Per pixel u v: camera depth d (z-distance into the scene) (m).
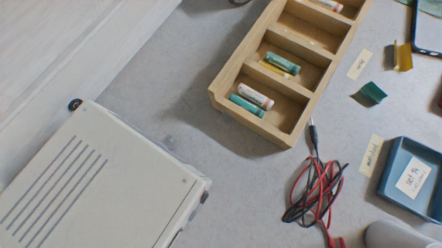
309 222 0.301
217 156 0.335
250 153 0.335
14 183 0.237
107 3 0.299
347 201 0.307
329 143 0.334
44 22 0.244
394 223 0.284
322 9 0.362
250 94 0.335
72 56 0.279
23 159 0.314
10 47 0.229
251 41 0.315
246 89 0.337
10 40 0.226
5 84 0.243
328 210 0.305
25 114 0.265
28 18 0.229
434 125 0.336
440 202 0.294
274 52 0.377
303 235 0.296
